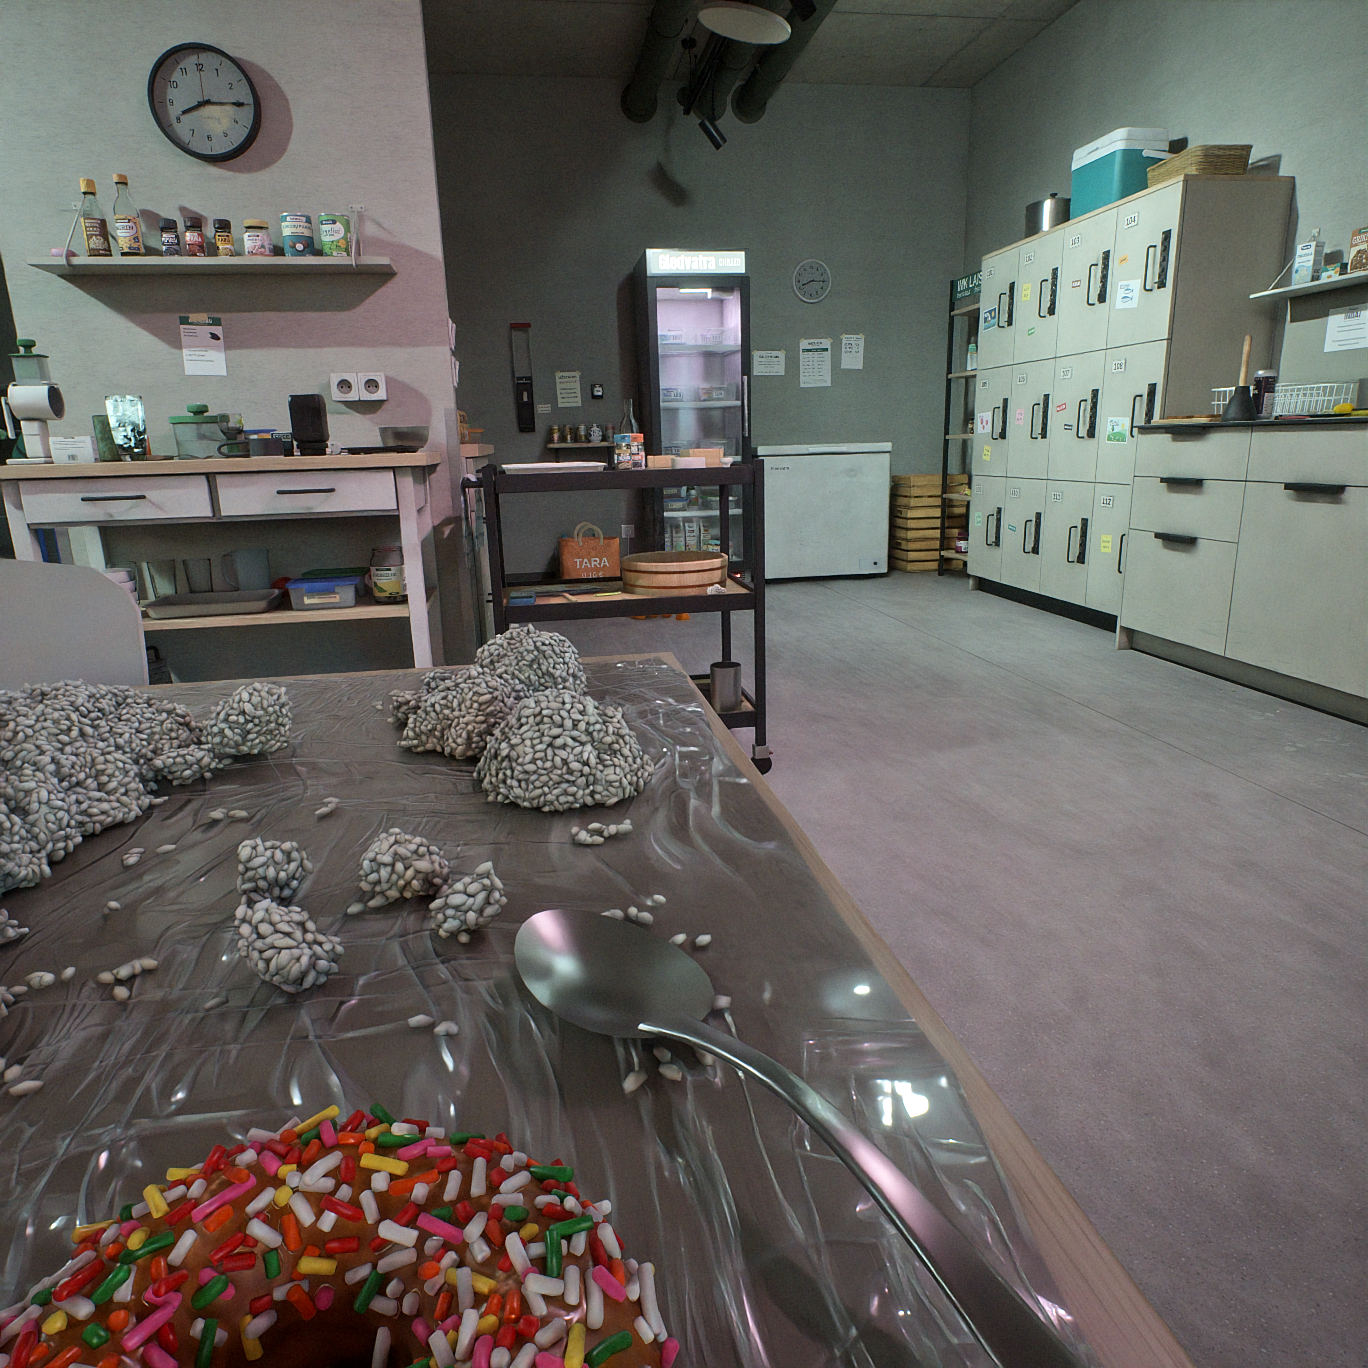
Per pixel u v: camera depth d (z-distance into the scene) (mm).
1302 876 1904
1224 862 1975
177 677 2733
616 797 337
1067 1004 1503
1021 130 5428
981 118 5866
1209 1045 1393
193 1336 116
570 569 5692
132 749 367
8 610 692
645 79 5145
